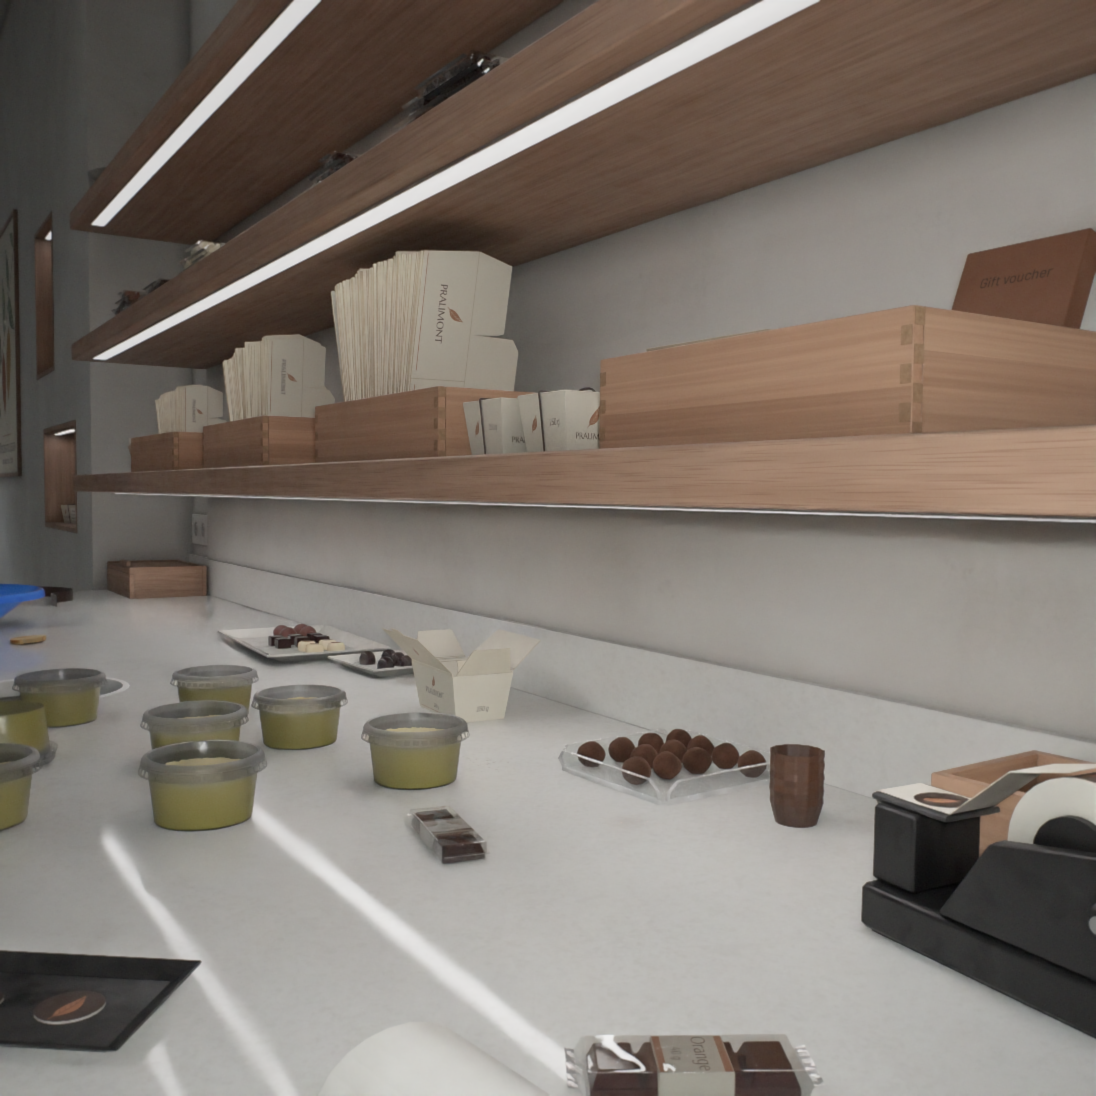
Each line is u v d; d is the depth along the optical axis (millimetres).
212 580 2727
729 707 1115
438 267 1229
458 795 960
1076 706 811
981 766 768
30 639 1856
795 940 654
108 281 2850
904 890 655
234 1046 524
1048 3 675
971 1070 508
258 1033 536
